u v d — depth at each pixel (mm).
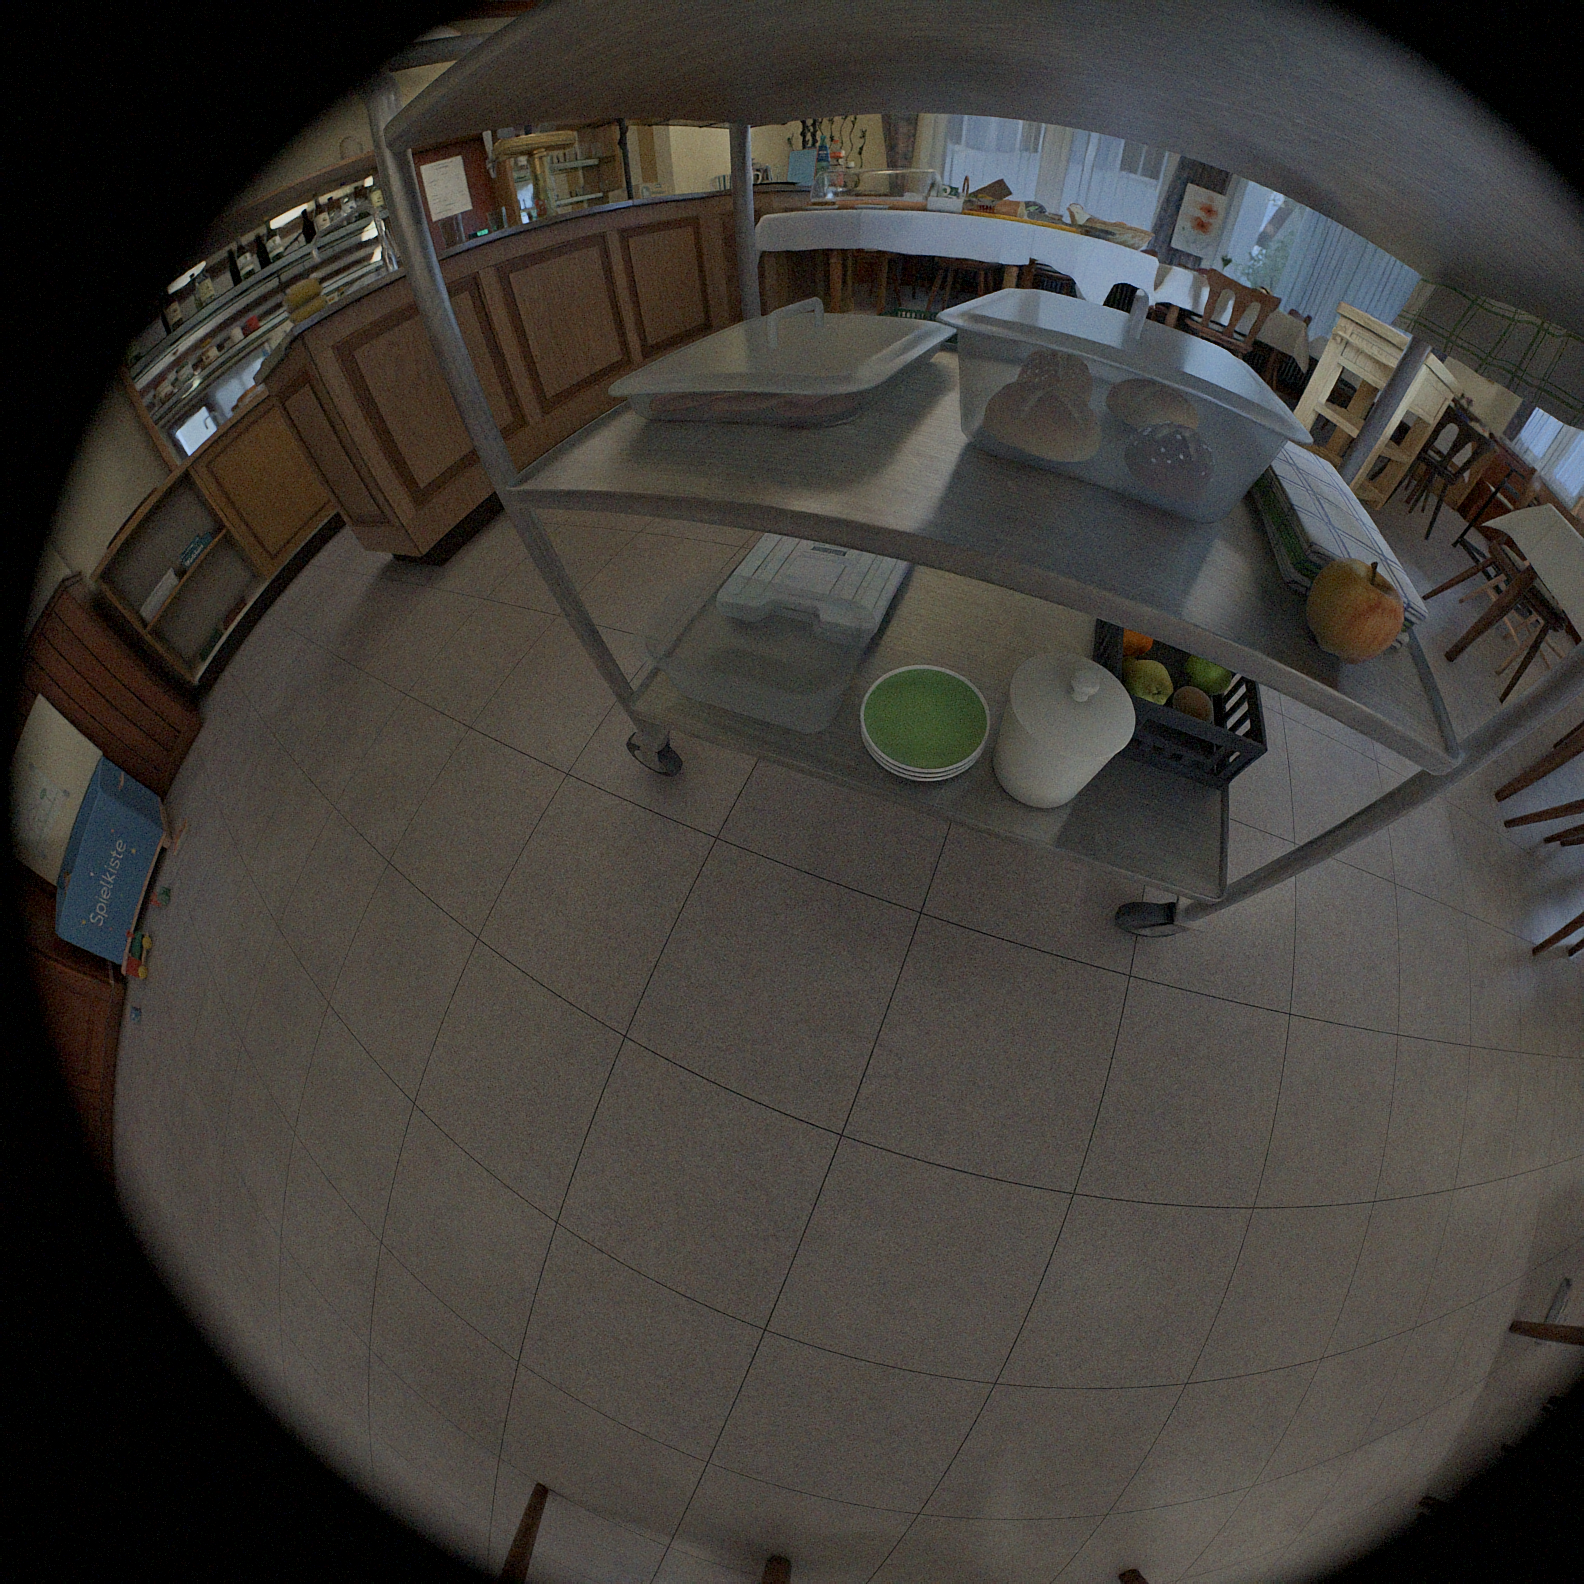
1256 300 1457
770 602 631
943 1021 627
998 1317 423
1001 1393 355
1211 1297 414
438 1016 538
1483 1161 432
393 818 683
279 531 921
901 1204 505
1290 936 697
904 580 709
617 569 1018
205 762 654
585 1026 576
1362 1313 333
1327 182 104
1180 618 232
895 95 162
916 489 288
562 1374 289
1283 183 146
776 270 1467
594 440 333
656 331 1322
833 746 566
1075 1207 505
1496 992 621
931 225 1131
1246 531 313
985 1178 526
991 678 628
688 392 340
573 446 328
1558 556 580
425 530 906
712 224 1150
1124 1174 526
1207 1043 616
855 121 1870
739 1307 410
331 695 813
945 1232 488
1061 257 1127
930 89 147
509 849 686
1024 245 1125
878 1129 553
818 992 635
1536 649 924
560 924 641
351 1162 366
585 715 818
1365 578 214
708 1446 266
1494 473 2211
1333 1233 437
